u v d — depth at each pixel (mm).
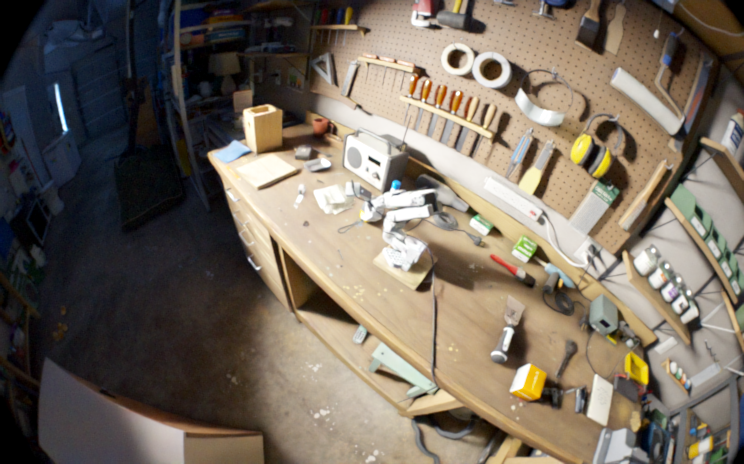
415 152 999
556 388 441
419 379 811
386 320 540
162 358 920
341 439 930
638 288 439
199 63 1459
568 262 713
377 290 595
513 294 661
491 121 653
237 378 1026
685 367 368
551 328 586
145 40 2371
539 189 687
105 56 1632
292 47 1002
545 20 388
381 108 938
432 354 491
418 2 549
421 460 891
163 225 1614
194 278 1378
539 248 777
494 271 717
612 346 547
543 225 772
